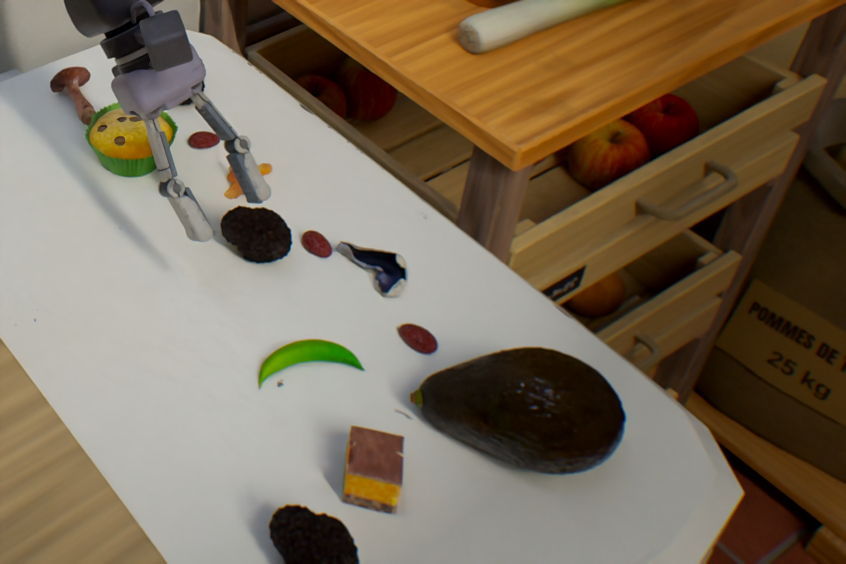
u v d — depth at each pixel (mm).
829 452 1454
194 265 773
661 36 914
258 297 747
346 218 805
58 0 1063
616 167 1106
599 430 590
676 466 635
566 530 605
